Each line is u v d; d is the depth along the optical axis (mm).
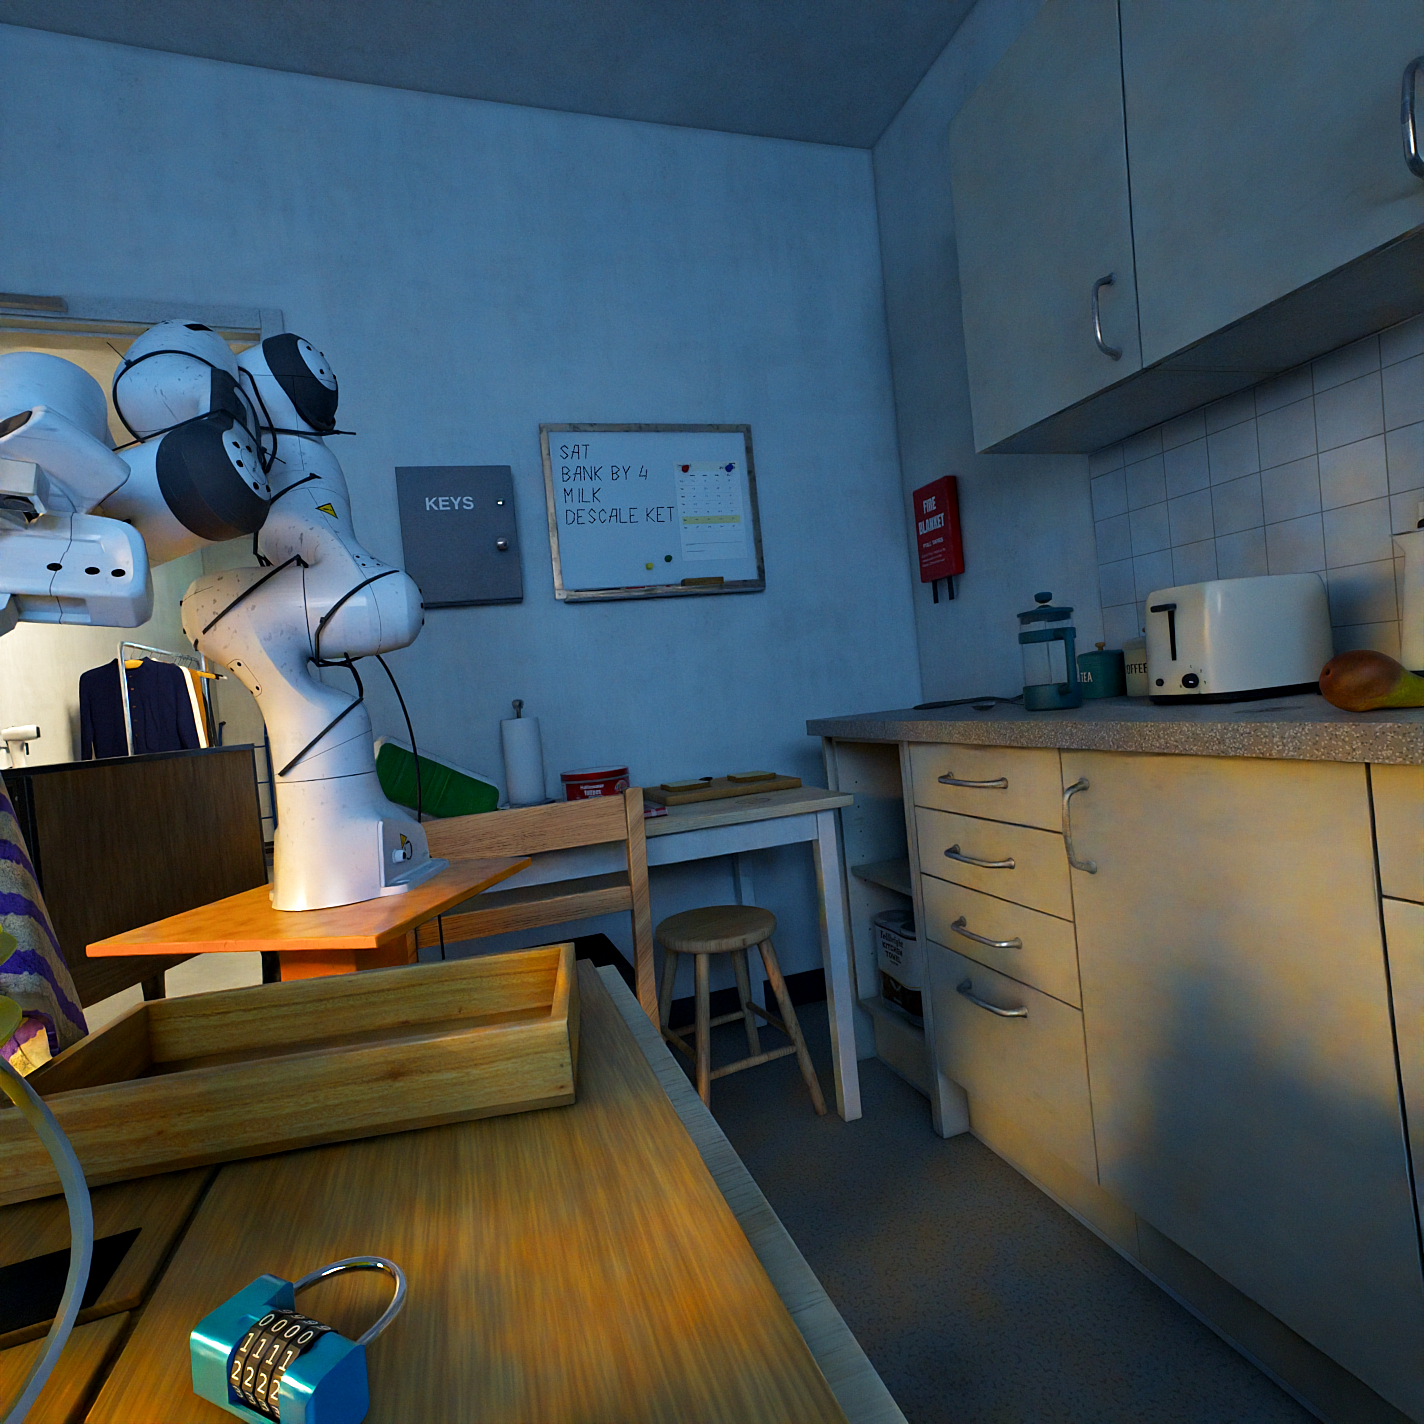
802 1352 275
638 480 2347
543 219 2284
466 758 2200
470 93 2210
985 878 1473
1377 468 1304
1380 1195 875
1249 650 1224
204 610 854
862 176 2596
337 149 2124
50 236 1932
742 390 2460
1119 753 1145
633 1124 432
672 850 1692
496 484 2146
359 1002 571
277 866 908
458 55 2085
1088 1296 1252
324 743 890
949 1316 1236
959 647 2417
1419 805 798
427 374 2183
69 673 4193
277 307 2074
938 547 2402
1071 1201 1432
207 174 2032
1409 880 813
